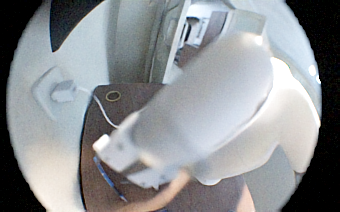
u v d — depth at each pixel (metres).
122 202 0.115
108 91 0.367
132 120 0.098
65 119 0.141
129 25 0.779
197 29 2.254
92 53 0.302
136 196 0.136
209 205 0.128
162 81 0.762
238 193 0.142
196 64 0.060
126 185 0.151
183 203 0.137
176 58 3.136
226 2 0.671
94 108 0.284
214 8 1.387
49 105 0.075
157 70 0.967
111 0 0.288
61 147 0.103
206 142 0.051
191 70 0.060
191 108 0.051
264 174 0.418
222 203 0.126
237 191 0.149
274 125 0.058
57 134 0.101
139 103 0.360
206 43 1.723
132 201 0.124
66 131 0.138
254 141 0.089
